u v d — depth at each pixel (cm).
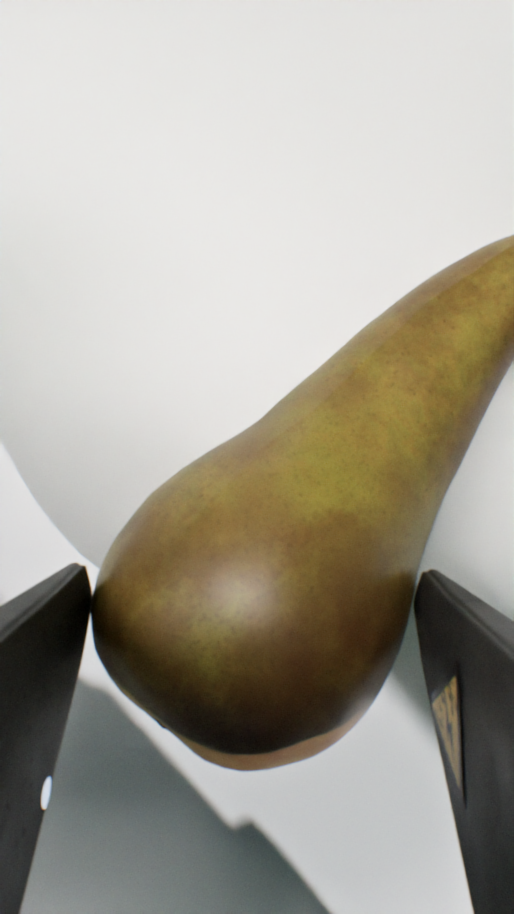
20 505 19.1
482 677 11.3
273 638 12.9
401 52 18.0
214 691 13.0
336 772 19.4
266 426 15.2
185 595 13.2
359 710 14.2
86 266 18.6
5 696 10.7
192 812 19.6
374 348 15.6
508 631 11.1
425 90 18.0
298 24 18.0
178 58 18.2
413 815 19.4
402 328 15.7
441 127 18.1
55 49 18.3
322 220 18.3
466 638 12.0
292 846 19.5
